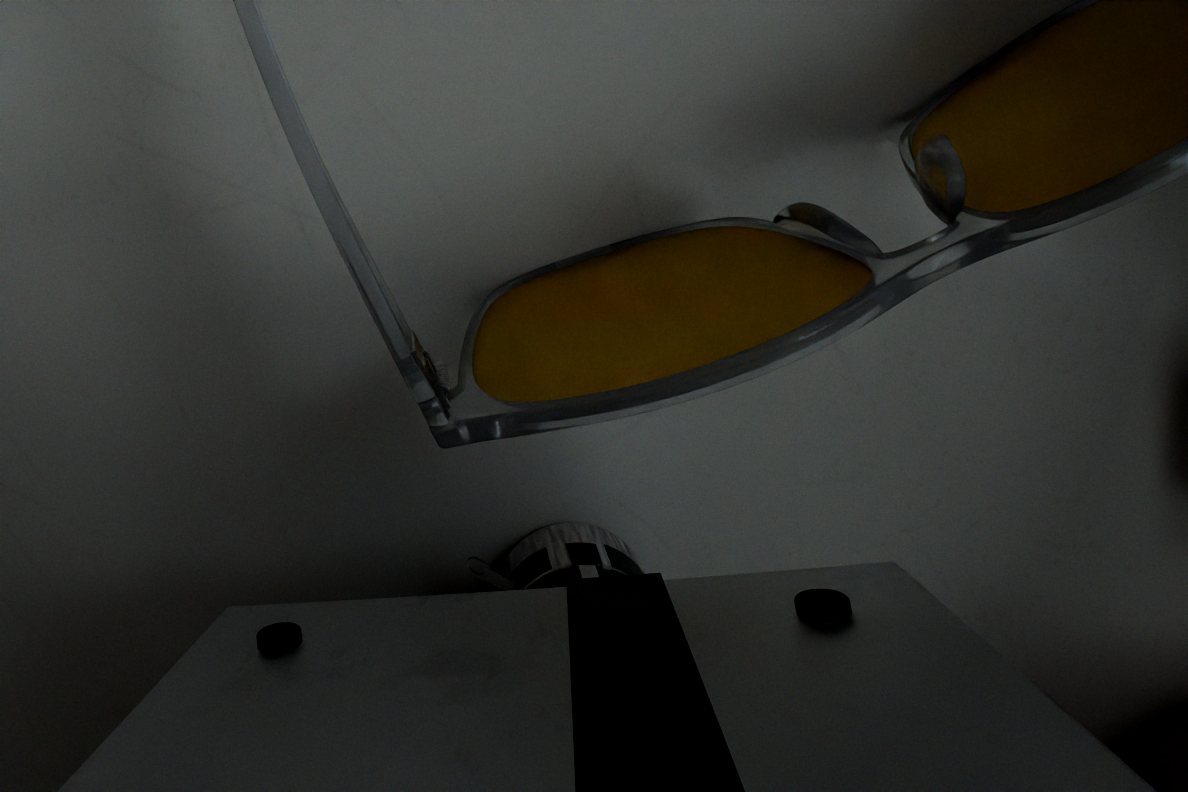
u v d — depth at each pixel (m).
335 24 0.160
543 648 0.105
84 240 0.170
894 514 0.164
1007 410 0.160
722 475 0.166
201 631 0.179
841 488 0.164
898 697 0.082
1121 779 0.064
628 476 0.167
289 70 0.162
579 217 0.161
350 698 0.099
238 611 0.132
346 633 0.118
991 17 0.151
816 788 0.070
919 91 0.153
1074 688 0.166
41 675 0.184
